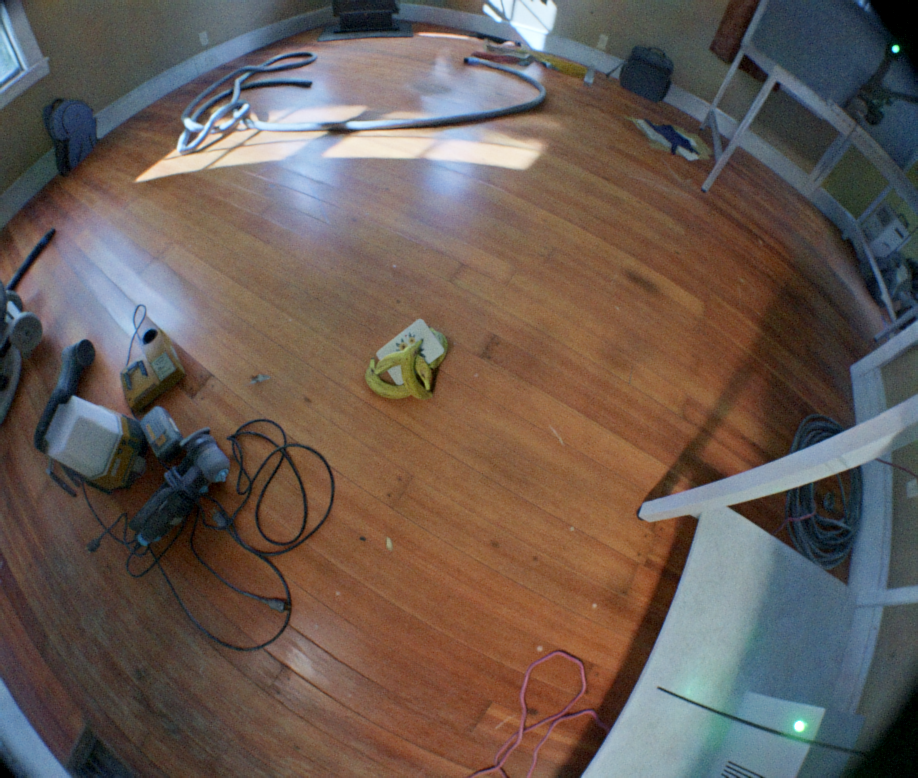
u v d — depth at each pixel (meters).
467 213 1.240
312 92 1.698
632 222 1.316
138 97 1.672
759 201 1.649
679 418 0.948
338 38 2.252
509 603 0.728
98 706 0.477
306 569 0.733
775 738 0.279
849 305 1.356
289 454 0.843
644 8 1.658
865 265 1.536
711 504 0.573
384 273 1.094
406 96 1.681
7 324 0.797
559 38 2.240
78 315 0.975
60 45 0.904
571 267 1.162
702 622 0.508
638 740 0.409
